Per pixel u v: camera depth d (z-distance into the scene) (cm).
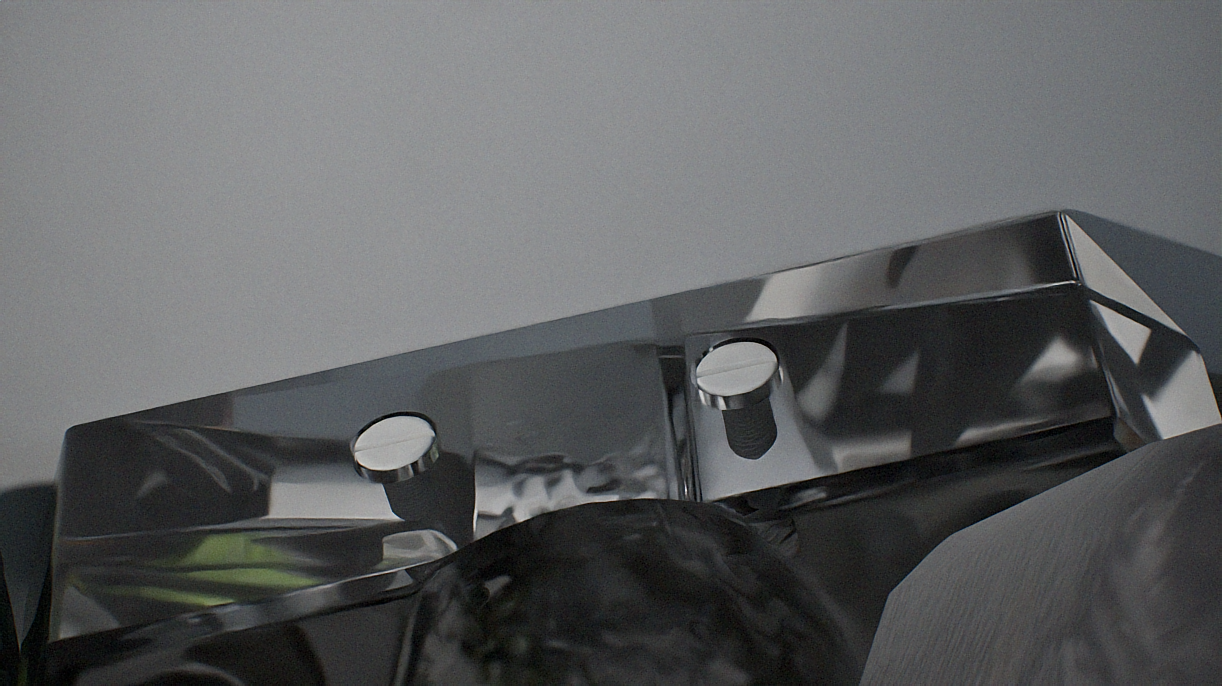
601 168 21.4
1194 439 5.2
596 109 21.1
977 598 6.1
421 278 21.8
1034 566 5.7
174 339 21.9
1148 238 21.9
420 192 21.4
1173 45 21.1
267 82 20.9
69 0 20.5
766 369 21.1
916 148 21.4
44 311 21.8
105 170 21.2
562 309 22.0
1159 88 21.3
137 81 20.8
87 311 21.8
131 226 21.4
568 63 20.9
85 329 21.9
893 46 21.0
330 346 22.0
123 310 21.8
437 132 21.2
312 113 21.0
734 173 21.5
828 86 21.1
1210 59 21.2
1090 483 5.7
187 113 21.0
